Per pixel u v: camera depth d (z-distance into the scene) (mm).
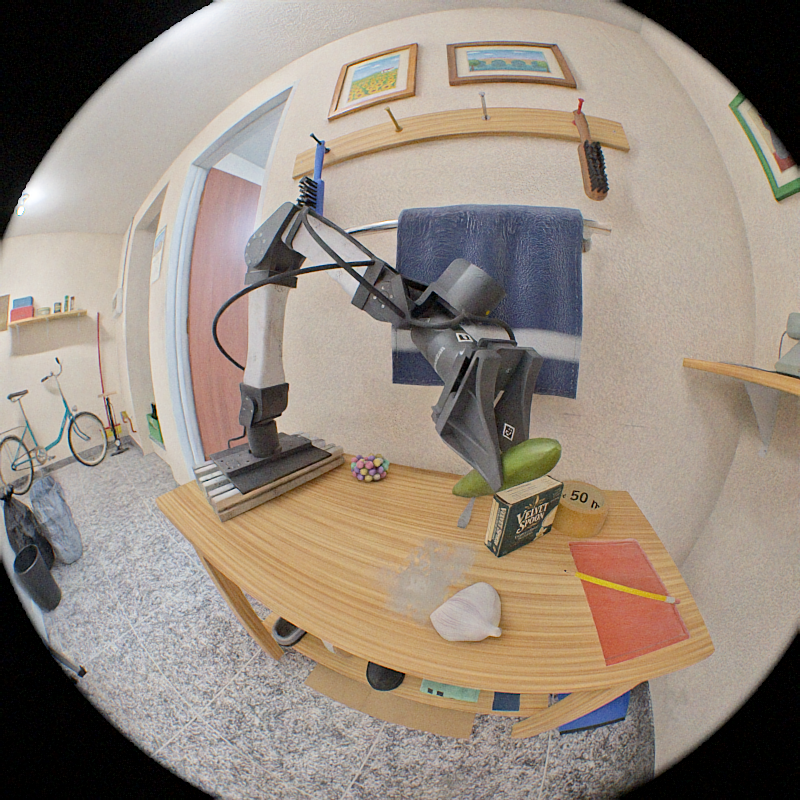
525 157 344
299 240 305
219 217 934
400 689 365
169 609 463
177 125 432
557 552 287
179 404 989
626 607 170
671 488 384
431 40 258
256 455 416
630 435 404
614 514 345
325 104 414
